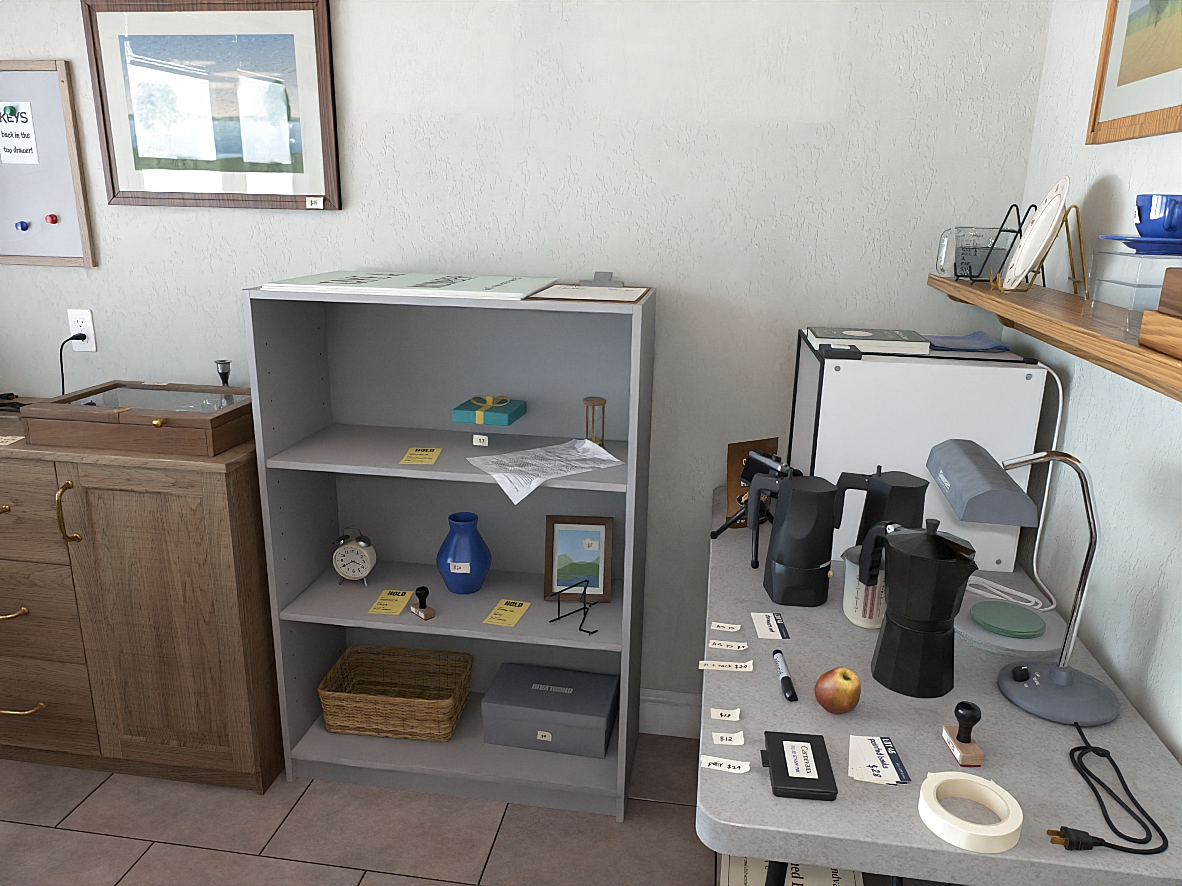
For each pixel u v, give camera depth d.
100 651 2.022
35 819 1.995
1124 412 1.350
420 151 2.044
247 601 1.964
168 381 2.309
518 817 2.036
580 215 2.028
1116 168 1.431
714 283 2.024
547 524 2.091
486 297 1.729
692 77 1.910
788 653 1.341
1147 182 1.322
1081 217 1.560
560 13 1.915
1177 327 0.898
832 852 0.962
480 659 2.359
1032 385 1.559
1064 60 1.687
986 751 1.110
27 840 1.930
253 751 2.035
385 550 2.311
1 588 2.015
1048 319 1.186
